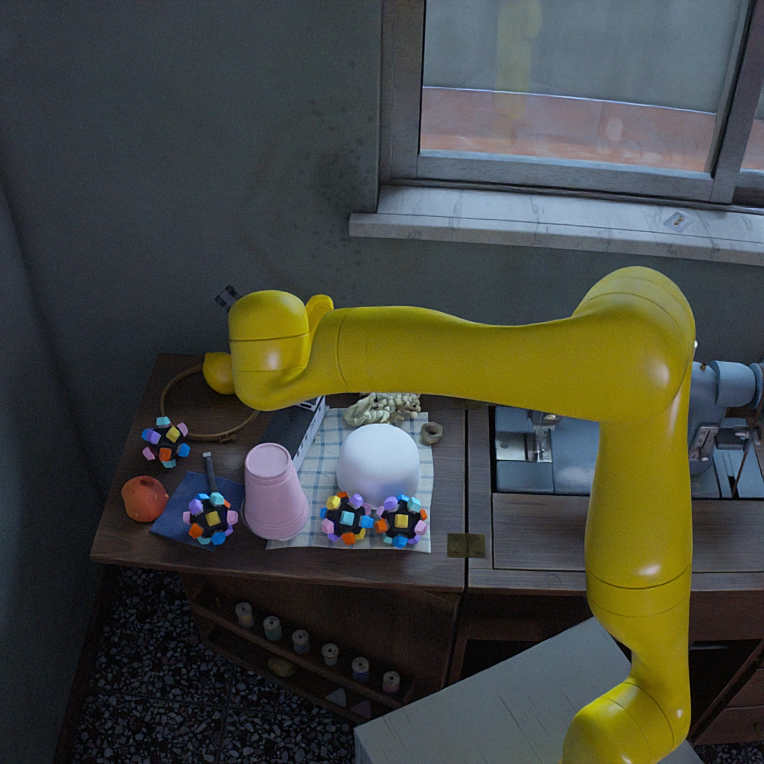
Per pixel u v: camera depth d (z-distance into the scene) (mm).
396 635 1328
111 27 1133
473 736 1041
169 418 1397
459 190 1405
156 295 1495
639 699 745
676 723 733
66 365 1635
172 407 1415
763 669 1367
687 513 638
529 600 1239
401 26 1219
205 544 1215
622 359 539
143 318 1535
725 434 1249
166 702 1780
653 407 549
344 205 1343
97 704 1761
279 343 709
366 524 1197
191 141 1270
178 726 1739
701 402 1222
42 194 1347
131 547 1206
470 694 1086
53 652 1624
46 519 1605
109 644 1879
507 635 1319
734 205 1420
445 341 615
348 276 1444
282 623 1503
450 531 1247
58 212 1373
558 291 1440
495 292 1450
